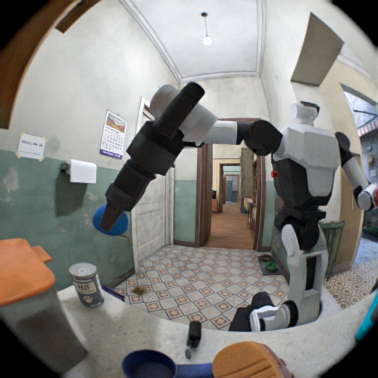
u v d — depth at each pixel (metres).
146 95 1.651
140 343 0.144
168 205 2.597
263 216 2.148
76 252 0.788
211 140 0.490
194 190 2.535
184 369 0.073
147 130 0.212
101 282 0.959
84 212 0.918
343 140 0.341
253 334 0.163
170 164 0.248
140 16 0.917
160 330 0.193
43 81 0.400
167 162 0.236
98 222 0.226
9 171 0.325
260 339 0.143
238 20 1.009
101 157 1.090
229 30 1.258
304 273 0.313
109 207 0.206
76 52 0.535
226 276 1.486
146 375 0.063
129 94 1.331
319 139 0.330
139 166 0.231
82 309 0.186
